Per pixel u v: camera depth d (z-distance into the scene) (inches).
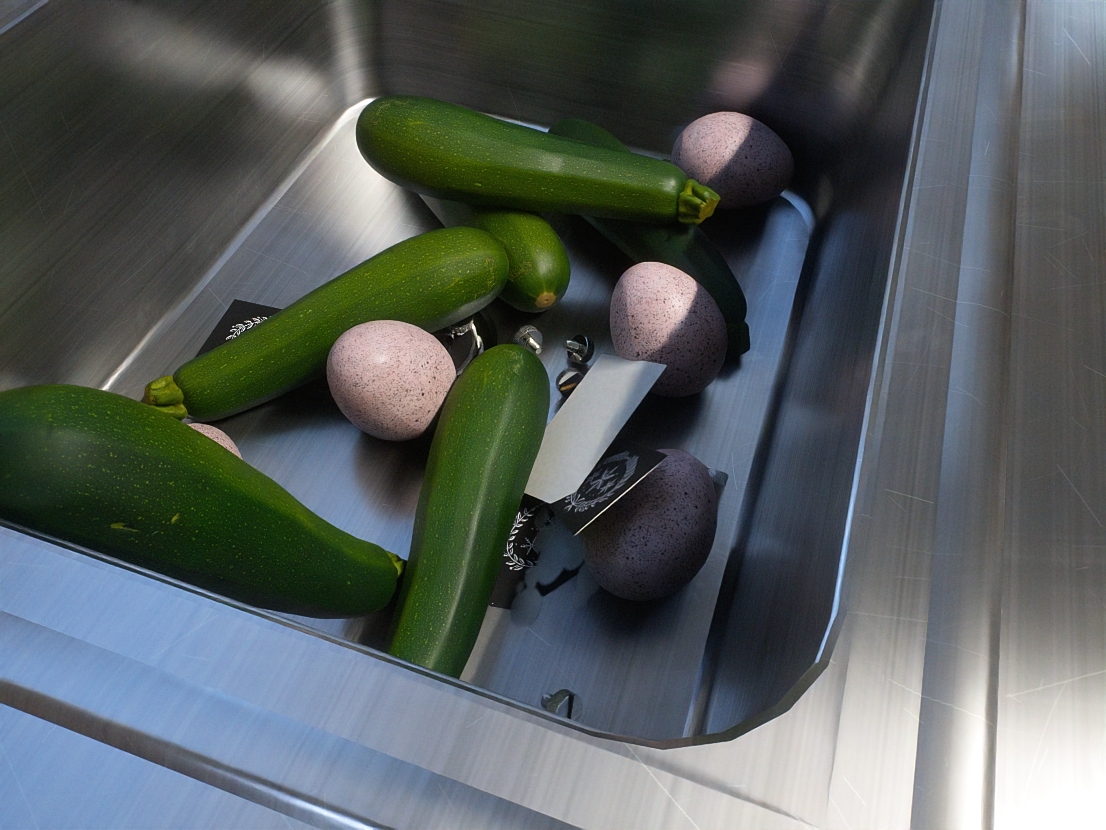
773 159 21.15
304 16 22.11
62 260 16.76
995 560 8.86
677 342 17.07
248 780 7.39
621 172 18.73
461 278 17.65
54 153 16.04
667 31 21.48
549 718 7.86
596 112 23.67
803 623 9.68
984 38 15.06
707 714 14.26
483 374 16.31
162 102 18.24
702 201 18.85
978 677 8.09
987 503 9.25
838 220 19.33
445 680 8.06
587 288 20.80
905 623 8.46
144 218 18.51
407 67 24.57
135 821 7.31
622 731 14.48
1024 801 7.59
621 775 7.53
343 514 16.85
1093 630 8.58
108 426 9.58
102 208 17.39
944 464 9.61
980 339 10.69
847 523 9.27
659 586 14.66
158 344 19.36
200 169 19.79
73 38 15.87
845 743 7.75
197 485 10.40
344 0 22.98
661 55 21.96
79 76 16.17
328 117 24.17
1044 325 11.08
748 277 21.18
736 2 20.48
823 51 20.57
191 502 10.32
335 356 15.80
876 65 19.63
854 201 17.69
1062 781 7.70
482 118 18.51
